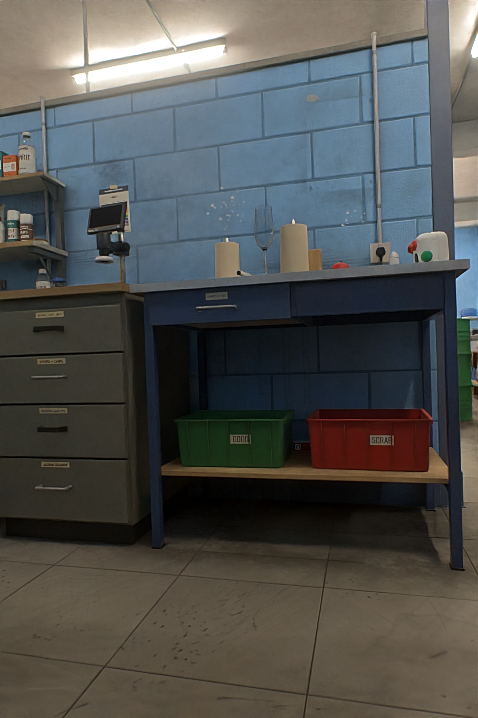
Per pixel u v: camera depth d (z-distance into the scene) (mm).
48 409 1587
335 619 1088
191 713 814
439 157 1839
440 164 1839
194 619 1109
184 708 827
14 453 1624
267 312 1415
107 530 1598
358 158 1904
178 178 2092
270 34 3300
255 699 843
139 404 1605
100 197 2184
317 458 1506
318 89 1937
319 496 1964
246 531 1662
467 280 8692
